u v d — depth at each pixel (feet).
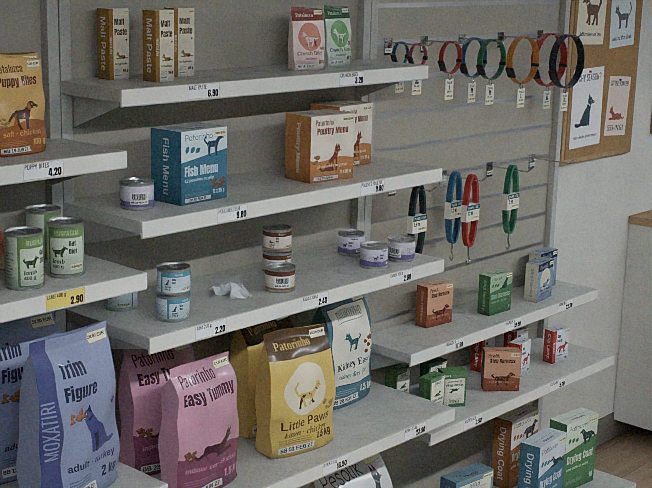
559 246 14.068
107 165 7.952
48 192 8.578
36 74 7.826
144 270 9.401
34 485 7.792
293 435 9.590
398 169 10.300
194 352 9.949
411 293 11.990
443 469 12.958
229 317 8.750
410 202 11.222
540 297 12.827
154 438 9.164
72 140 8.418
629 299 15.368
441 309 11.893
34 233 7.552
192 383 8.720
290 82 9.165
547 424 14.588
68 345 7.882
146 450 9.153
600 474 13.621
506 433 13.036
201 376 8.801
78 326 8.927
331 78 9.492
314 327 9.742
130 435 9.126
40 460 7.722
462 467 13.226
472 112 12.211
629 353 15.488
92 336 8.055
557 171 13.454
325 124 9.543
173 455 8.685
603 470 14.864
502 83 12.509
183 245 9.654
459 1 11.735
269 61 9.997
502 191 12.857
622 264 15.274
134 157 9.134
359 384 10.813
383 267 10.180
